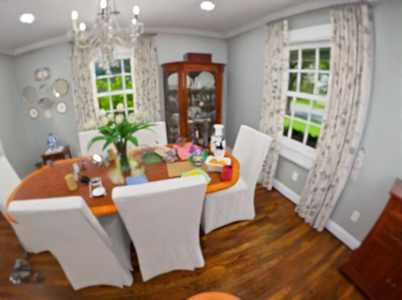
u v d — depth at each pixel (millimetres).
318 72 1434
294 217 1716
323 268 1043
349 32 841
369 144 981
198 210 949
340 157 1221
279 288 989
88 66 2140
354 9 683
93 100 2376
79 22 1558
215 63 2458
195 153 1377
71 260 867
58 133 2422
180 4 1539
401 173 696
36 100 2074
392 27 491
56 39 1816
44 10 983
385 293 460
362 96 893
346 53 911
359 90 923
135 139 1119
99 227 811
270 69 1854
